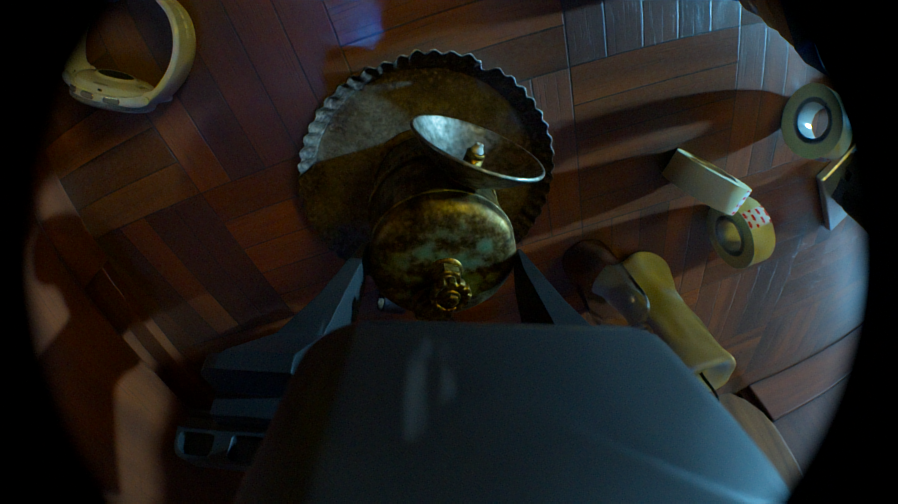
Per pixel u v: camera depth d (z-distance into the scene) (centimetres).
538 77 20.8
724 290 35.4
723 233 28.1
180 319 28.4
